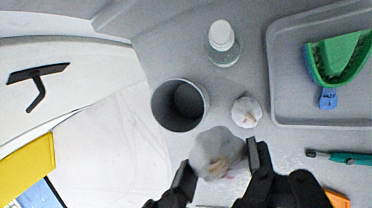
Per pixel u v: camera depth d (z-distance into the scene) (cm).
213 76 16.8
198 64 16.7
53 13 8.7
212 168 8.9
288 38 6.8
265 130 17.0
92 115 142.2
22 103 36.5
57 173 279.6
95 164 195.8
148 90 95.6
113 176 191.6
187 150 29.6
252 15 7.4
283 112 13.1
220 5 8.4
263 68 11.3
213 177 9.5
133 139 136.9
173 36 15.0
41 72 23.0
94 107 133.6
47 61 20.3
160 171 144.6
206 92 17.2
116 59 33.4
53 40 13.3
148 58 20.1
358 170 8.4
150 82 23.6
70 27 12.7
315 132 11.2
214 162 9.1
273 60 9.6
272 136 16.7
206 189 32.8
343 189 11.1
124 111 120.4
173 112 23.5
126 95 108.0
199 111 22.3
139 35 17.2
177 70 19.3
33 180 234.5
